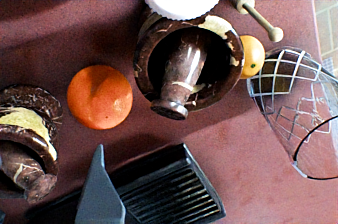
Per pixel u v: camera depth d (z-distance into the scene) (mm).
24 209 516
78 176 487
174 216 510
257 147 500
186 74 281
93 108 329
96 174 167
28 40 353
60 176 482
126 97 345
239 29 378
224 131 471
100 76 334
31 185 309
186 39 287
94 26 353
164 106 270
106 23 353
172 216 510
